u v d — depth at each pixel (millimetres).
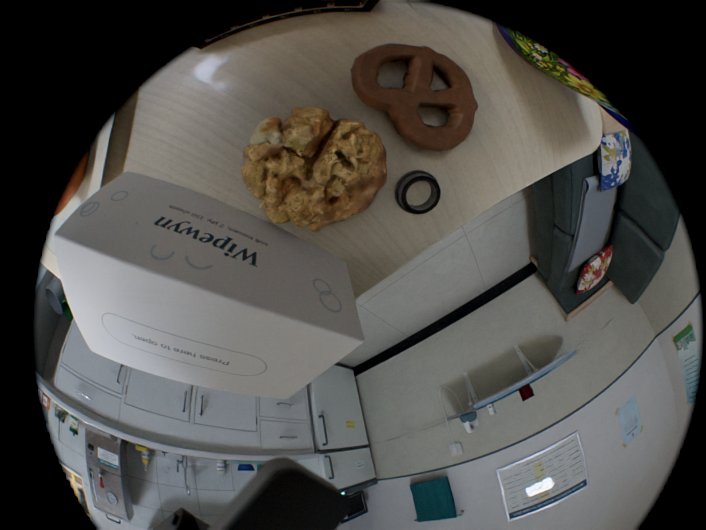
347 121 68
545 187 523
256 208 106
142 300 52
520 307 1274
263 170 74
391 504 1342
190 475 791
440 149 82
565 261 693
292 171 76
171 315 66
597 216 403
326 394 1576
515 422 1057
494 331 1365
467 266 1223
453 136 74
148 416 509
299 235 132
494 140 83
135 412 453
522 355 1087
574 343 925
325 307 112
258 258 94
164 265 51
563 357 771
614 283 656
